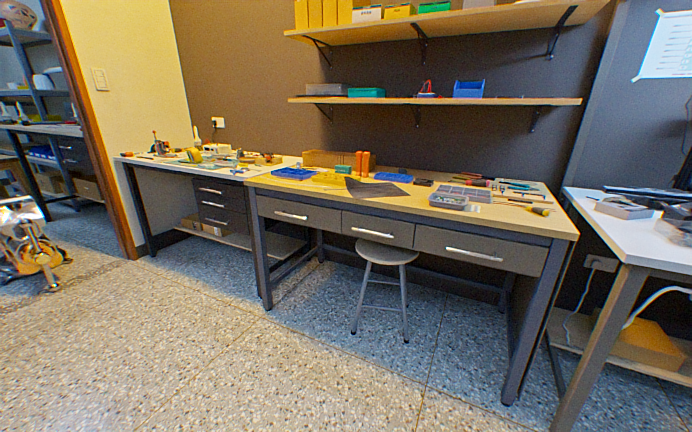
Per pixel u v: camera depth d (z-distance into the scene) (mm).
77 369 1201
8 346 1309
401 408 1066
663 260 643
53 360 1241
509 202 1027
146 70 1901
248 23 1731
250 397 1097
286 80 1746
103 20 1654
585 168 1239
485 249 914
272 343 1349
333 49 1554
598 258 1324
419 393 1123
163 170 1677
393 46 1416
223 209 1536
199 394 1105
